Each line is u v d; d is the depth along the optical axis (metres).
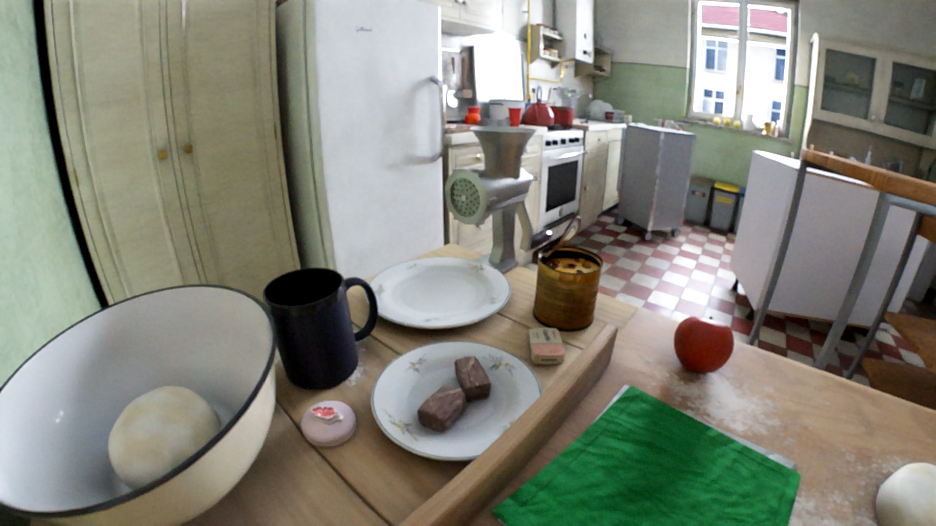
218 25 0.848
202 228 1.020
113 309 0.264
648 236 2.780
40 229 0.437
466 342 0.382
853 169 0.590
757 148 2.810
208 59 0.867
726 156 3.053
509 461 0.216
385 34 1.147
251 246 1.172
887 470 0.167
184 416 0.222
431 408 0.287
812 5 1.955
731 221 3.198
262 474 0.241
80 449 0.188
